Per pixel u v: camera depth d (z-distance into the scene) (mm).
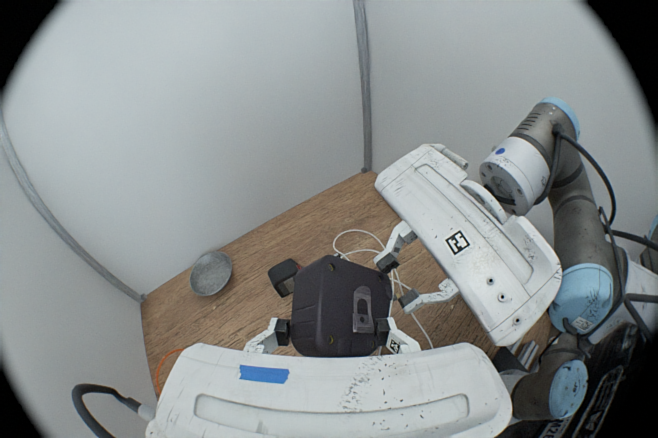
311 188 716
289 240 627
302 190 699
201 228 560
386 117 581
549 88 159
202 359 102
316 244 605
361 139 702
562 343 141
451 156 183
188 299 530
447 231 151
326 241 607
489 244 128
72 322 203
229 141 465
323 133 605
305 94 493
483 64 250
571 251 82
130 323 423
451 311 418
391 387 88
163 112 326
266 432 66
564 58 91
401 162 203
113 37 140
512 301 101
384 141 651
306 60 428
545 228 297
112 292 409
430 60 344
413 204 179
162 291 555
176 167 420
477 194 139
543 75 154
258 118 470
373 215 648
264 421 72
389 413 75
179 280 578
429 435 54
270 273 468
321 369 103
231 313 493
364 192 723
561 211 114
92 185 290
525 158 111
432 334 394
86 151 242
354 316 159
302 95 491
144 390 306
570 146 90
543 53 124
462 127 389
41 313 117
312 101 517
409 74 418
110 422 136
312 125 567
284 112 497
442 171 171
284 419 74
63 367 112
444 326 399
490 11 149
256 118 467
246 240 651
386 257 186
